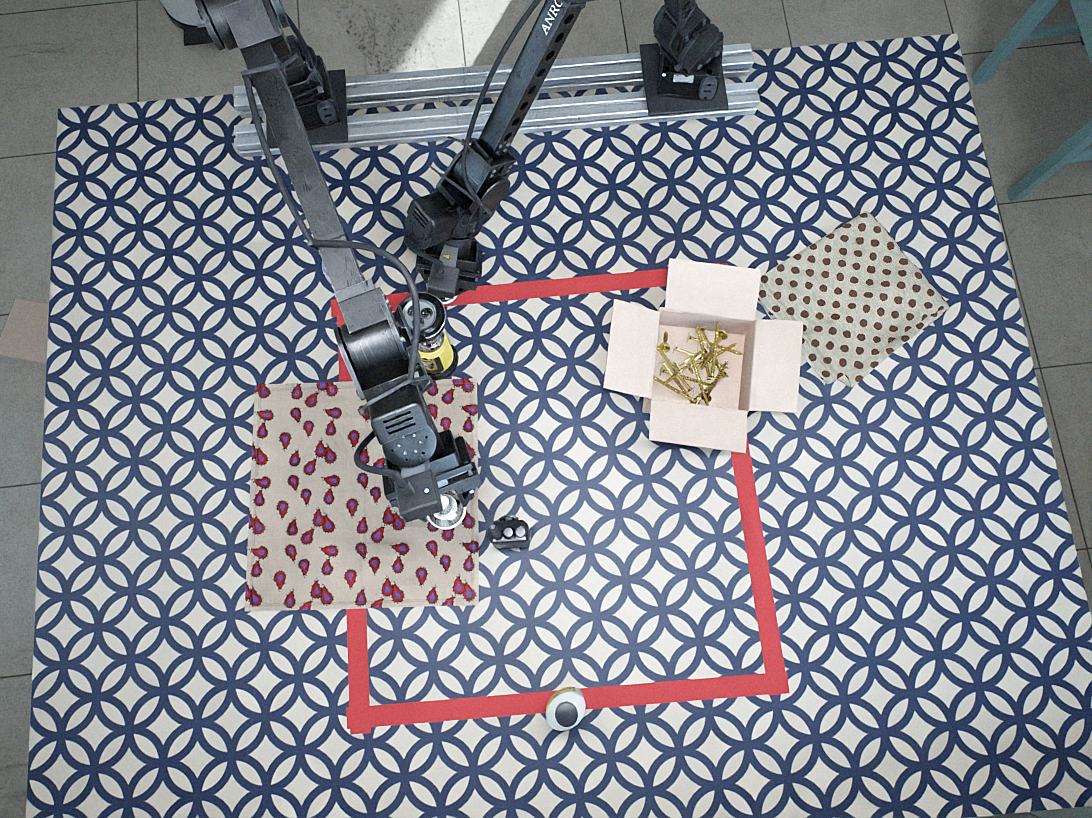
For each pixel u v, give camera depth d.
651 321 1.328
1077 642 1.294
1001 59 2.194
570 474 1.360
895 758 1.259
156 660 1.300
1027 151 2.252
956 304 1.419
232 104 1.517
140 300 1.433
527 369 1.400
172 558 1.335
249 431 1.380
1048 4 1.993
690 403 1.295
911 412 1.378
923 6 2.355
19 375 2.135
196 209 1.471
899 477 1.354
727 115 1.498
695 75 1.397
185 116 1.512
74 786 1.260
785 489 1.351
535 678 1.289
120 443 1.378
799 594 1.314
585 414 1.382
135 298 1.434
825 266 1.426
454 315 1.422
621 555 1.330
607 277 1.435
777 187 1.471
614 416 1.381
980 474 1.354
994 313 1.415
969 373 1.392
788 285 1.420
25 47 2.350
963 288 1.426
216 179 1.483
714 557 1.328
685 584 1.319
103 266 1.448
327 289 1.435
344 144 1.480
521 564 1.328
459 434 1.375
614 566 1.326
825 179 1.473
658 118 1.488
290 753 1.268
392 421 0.863
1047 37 2.330
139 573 1.330
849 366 1.384
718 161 1.483
